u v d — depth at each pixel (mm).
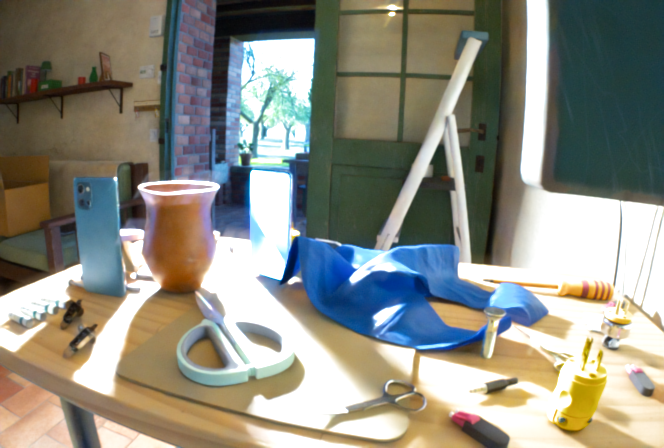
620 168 61
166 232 453
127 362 318
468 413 271
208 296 481
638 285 540
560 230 966
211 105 5421
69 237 2011
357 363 352
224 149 5516
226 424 263
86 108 2477
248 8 4512
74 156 2583
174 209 448
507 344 394
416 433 263
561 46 59
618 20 55
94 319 395
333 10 1842
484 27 1633
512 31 1593
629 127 59
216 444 252
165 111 2242
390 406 290
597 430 245
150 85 2322
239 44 5449
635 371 303
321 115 1975
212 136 3137
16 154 2751
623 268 530
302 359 354
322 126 1985
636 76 57
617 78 58
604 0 55
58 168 2411
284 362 332
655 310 476
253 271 570
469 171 1797
